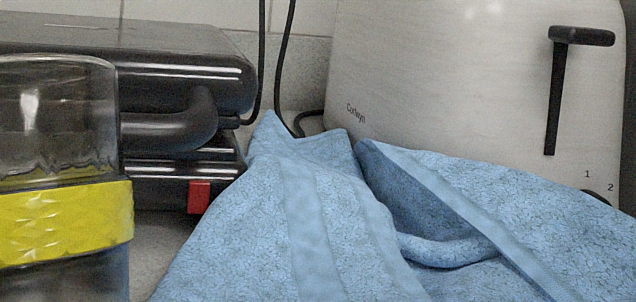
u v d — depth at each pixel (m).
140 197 0.334
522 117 0.343
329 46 0.675
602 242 0.280
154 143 0.269
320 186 0.333
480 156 0.343
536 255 0.278
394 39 0.409
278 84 0.560
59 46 0.336
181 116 0.280
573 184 0.351
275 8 0.673
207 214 0.308
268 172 0.336
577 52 0.348
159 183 0.335
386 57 0.419
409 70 0.384
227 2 0.663
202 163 0.347
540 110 0.345
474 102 0.344
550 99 0.345
